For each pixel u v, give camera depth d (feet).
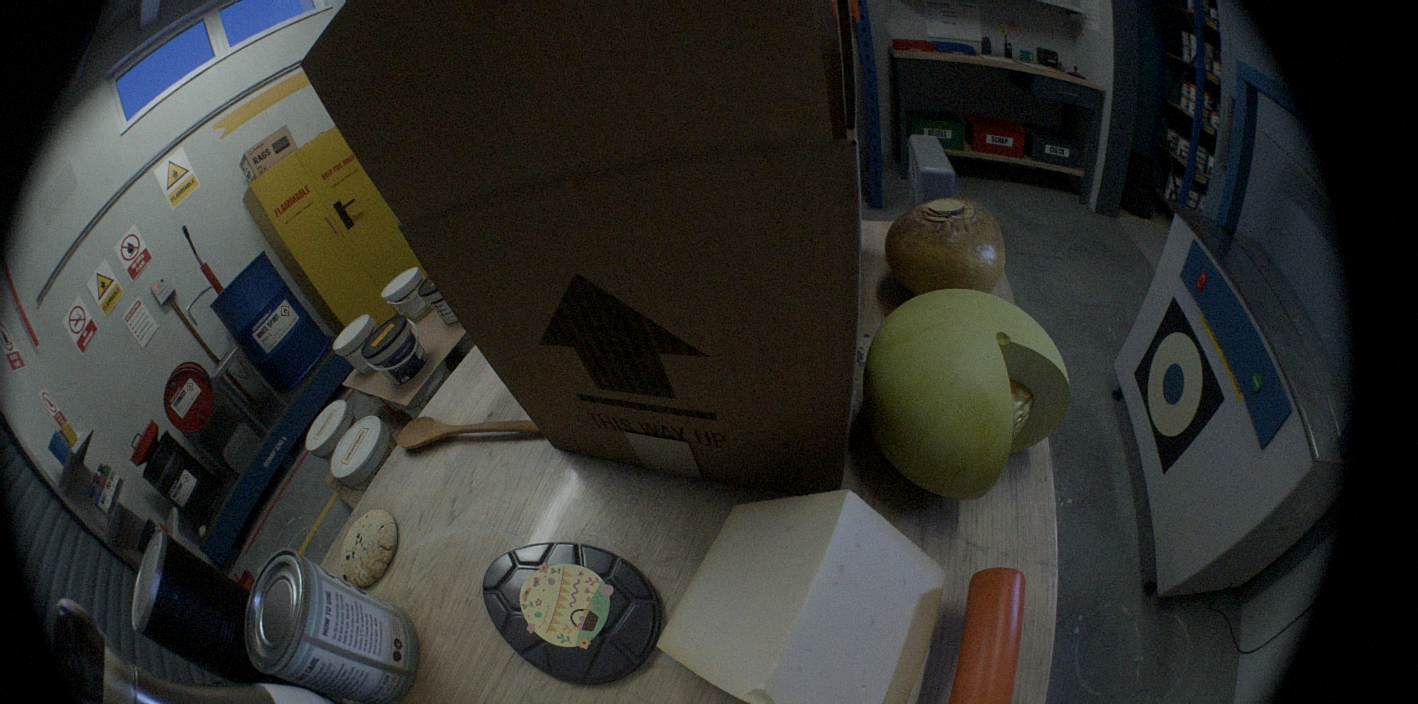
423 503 1.180
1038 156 5.974
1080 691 1.589
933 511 0.782
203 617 0.436
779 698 0.416
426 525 1.114
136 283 3.488
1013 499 0.724
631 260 0.561
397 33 0.334
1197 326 1.534
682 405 0.787
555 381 0.897
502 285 0.701
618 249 0.554
